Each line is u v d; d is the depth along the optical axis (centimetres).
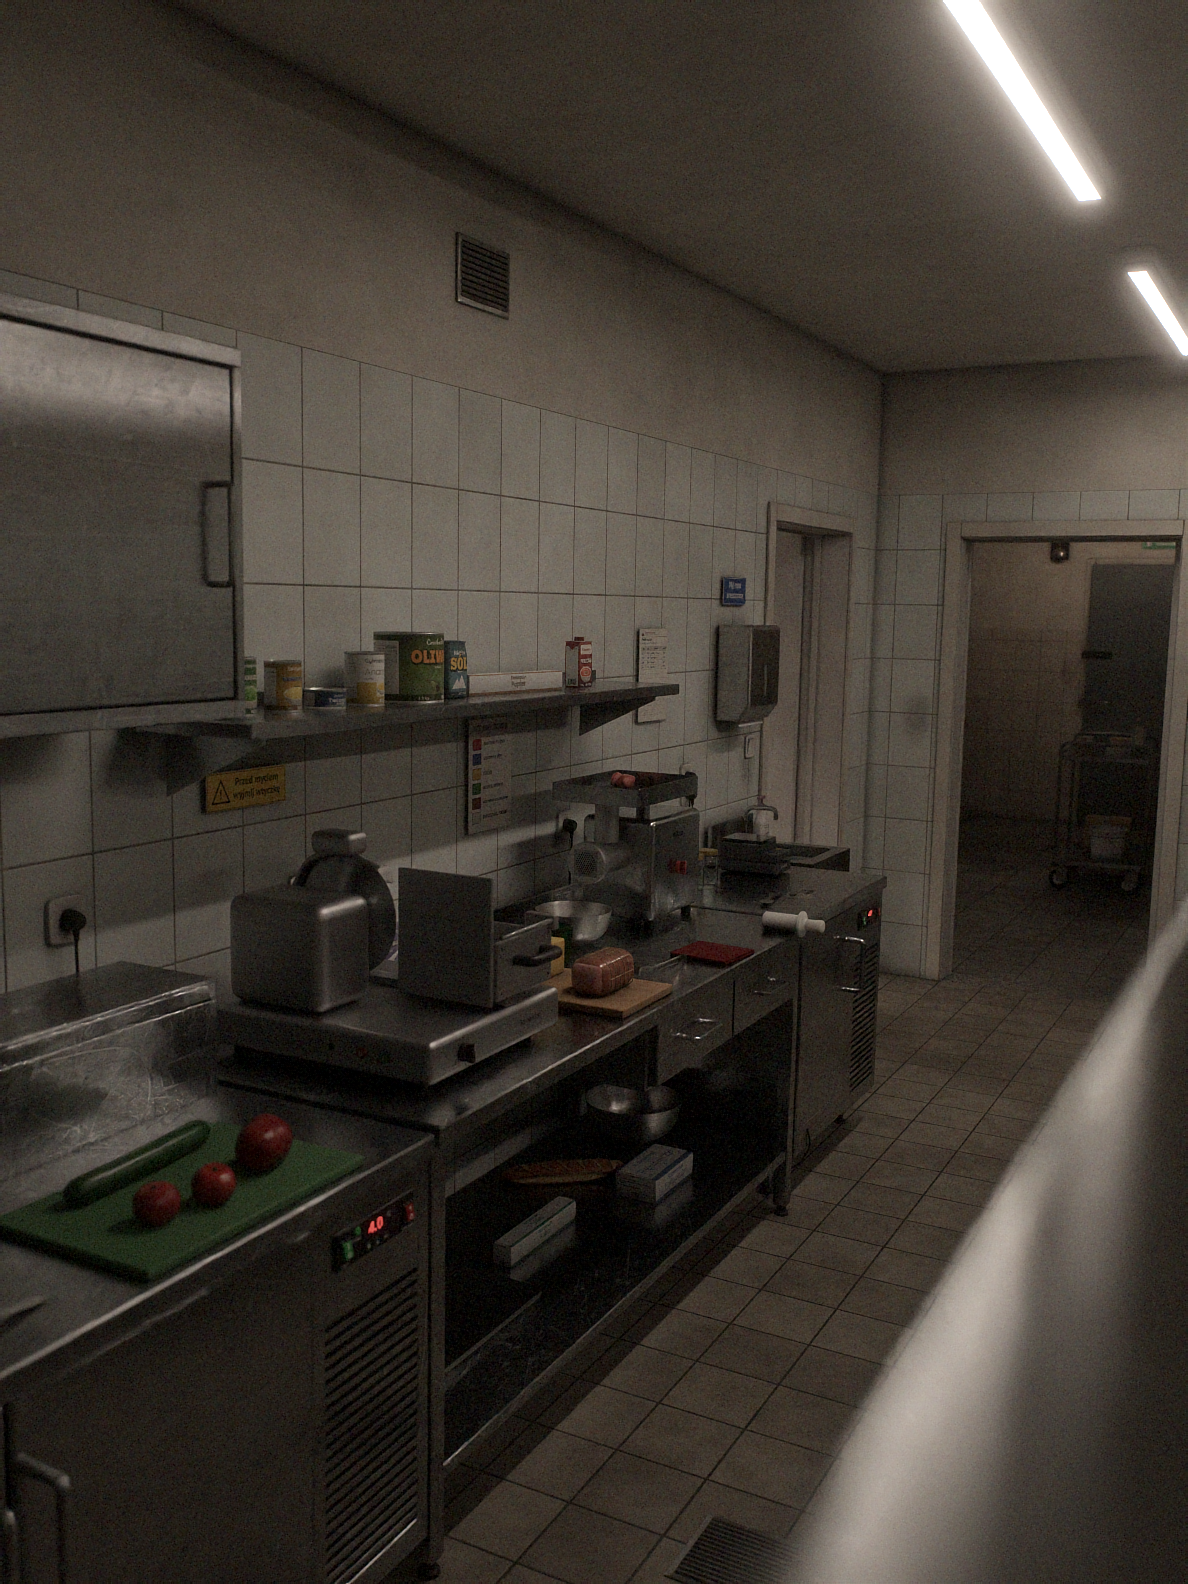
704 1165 390.6
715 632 505.0
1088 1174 24.3
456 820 367.1
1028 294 486.7
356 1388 222.8
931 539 649.9
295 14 265.4
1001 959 712.6
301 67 291.7
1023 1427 16.7
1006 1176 437.7
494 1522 268.3
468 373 356.4
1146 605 1125.9
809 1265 375.9
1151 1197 23.4
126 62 254.0
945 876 663.1
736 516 513.8
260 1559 204.0
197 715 228.9
